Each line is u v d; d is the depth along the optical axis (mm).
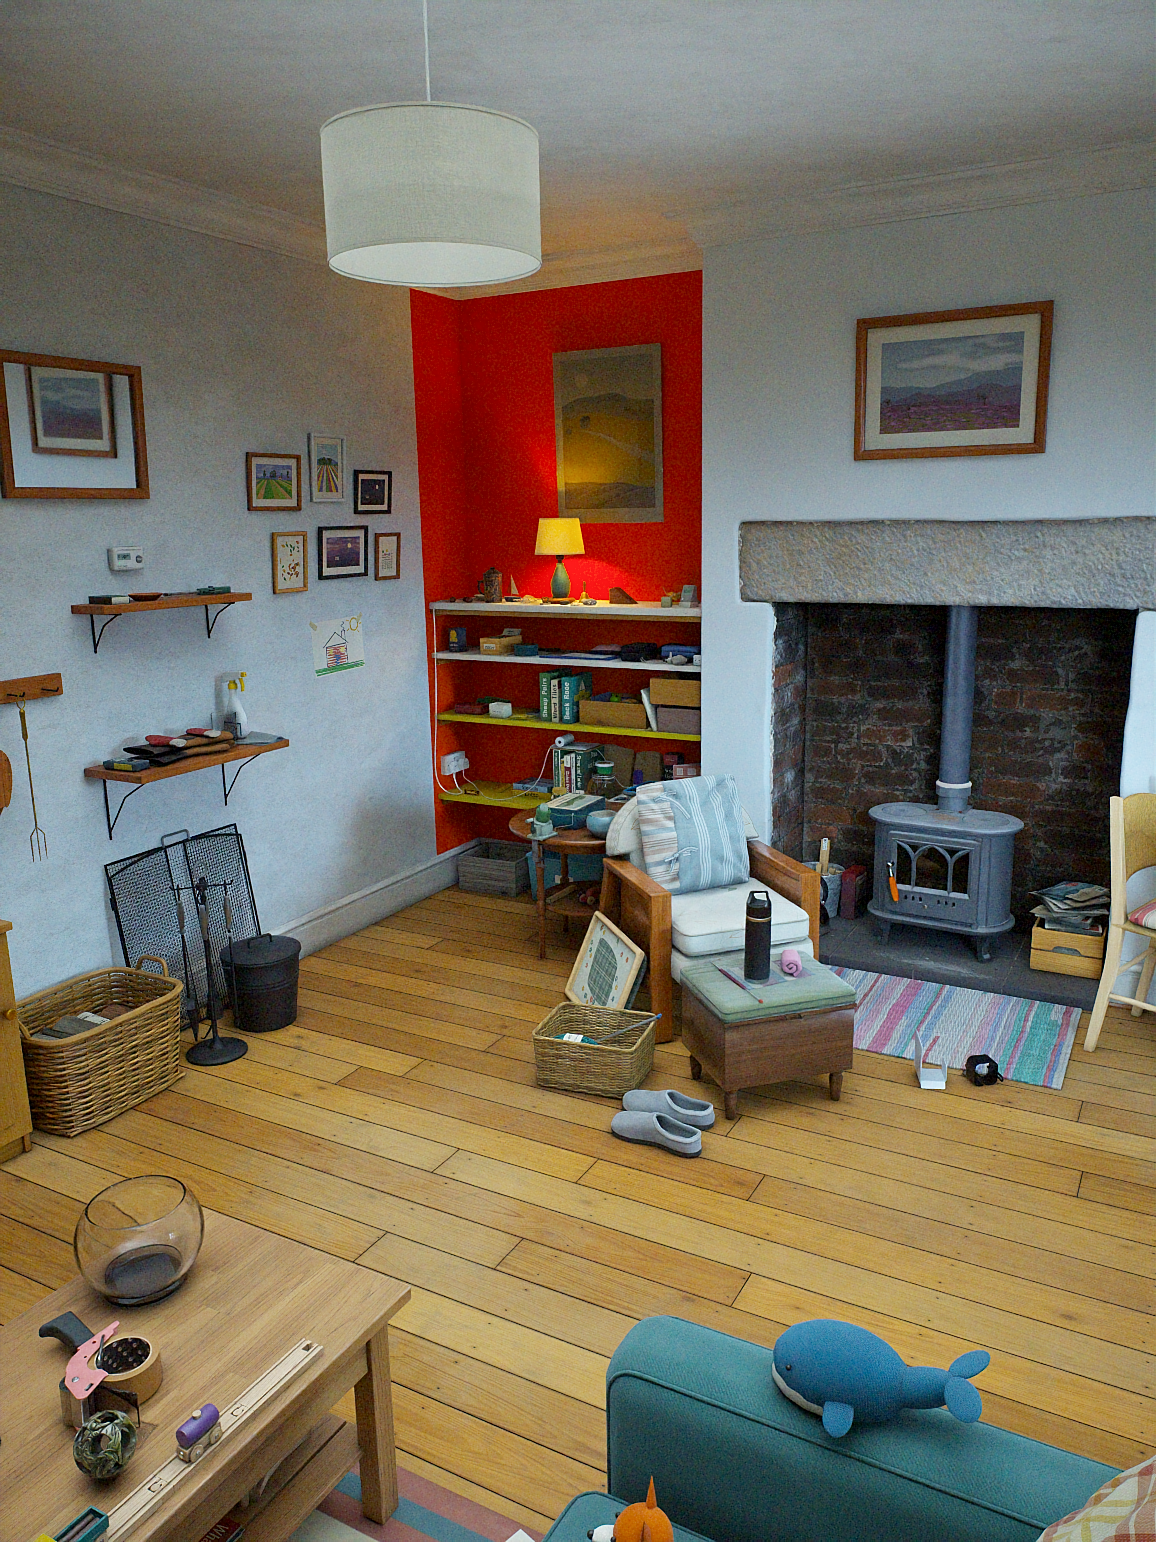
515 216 1948
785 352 4039
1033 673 4283
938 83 2862
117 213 3489
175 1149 3134
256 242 3964
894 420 3899
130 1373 1641
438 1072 3540
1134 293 3498
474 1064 3587
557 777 4909
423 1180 2965
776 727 4433
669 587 4804
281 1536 1762
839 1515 1356
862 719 4633
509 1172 2994
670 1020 3693
